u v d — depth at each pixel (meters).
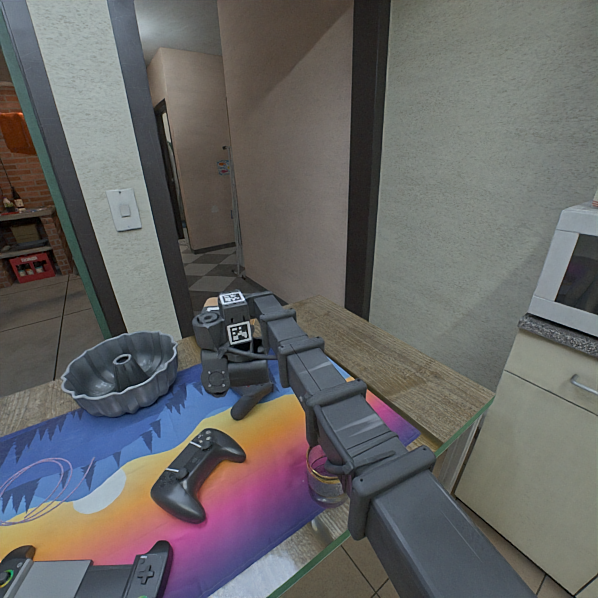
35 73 0.628
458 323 1.310
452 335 1.353
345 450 0.187
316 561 0.411
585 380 0.629
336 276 1.953
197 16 2.548
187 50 3.339
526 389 0.745
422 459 0.175
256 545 0.414
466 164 1.088
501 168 0.994
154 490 0.449
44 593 0.347
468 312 1.255
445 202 1.202
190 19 2.595
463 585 0.123
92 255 0.831
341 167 1.633
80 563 0.378
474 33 0.931
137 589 0.346
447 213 1.209
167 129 5.551
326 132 1.647
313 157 1.801
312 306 1.117
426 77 1.107
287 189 2.134
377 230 1.552
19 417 0.636
